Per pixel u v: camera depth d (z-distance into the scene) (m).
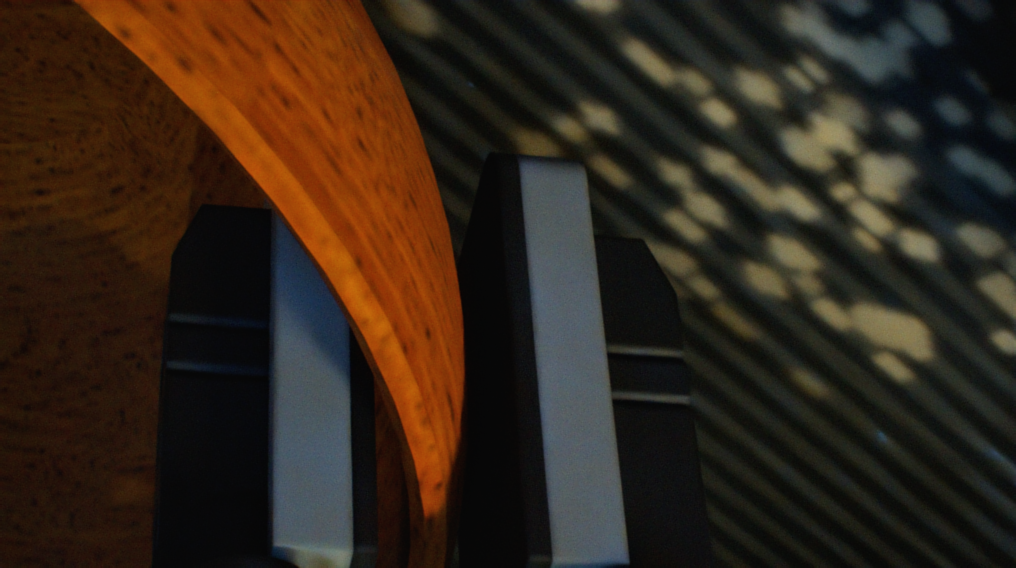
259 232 0.150
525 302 0.145
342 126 0.125
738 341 0.202
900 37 0.169
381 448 0.166
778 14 0.171
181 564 0.131
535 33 0.179
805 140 0.180
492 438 0.147
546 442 0.138
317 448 0.134
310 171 0.121
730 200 0.188
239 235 0.149
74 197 0.194
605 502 0.136
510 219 0.150
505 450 0.142
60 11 0.179
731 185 0.187
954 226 0.184
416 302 0.131
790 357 0.202
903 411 0.204
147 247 0.191
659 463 0.143
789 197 0.185
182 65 0.114
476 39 0.181
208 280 0.146
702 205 0.189
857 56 0.171
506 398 0.143
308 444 0.134
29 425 0.200
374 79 0.133
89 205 0.193
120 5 0.112
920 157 0.179
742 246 0.192
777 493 0.218
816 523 0.220
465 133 0.190
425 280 0.133
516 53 0.181
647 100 0.182
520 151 0.190
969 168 0.177
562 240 0.149
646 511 0.141
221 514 0.134
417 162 0.137
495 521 0.144
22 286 0.199
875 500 0.215
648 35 0.176
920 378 0.199
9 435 0.201
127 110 0.186
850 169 0.182
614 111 0.184
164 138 0.185
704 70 0.177
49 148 0.193
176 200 0.187
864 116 0.177
